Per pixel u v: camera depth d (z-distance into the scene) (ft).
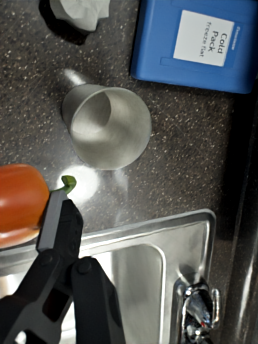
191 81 1.140
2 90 1.011
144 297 1.834
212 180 1.469
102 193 1.287
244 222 1.593
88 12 0.883
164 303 1.669
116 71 1.117
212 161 1.426
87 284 0.390
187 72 1.120
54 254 0.437
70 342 2.121
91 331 0.347
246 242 1.601
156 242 1.483
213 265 1.704
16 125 1.067
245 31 1.139
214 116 1.336
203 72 1.142
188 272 1.642
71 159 1.184
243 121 1.401
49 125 1.106
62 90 1.076
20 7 0.942
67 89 1.081
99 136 1.134
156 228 1.435
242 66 1.190
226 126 1.379
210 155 1.409
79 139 1.071
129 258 1.929
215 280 1.759
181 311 1.613
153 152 1.298
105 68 1.099
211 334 1.948
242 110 1.376
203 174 1.436
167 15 1.018
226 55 1.148
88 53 1.060
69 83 1.076
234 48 1.148
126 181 1.306
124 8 1.046
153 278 1.676
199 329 1.596
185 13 1.036
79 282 0.395
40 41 0.996
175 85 1.218
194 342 1.620
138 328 2.018
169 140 1.303
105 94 1.128
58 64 1.040
